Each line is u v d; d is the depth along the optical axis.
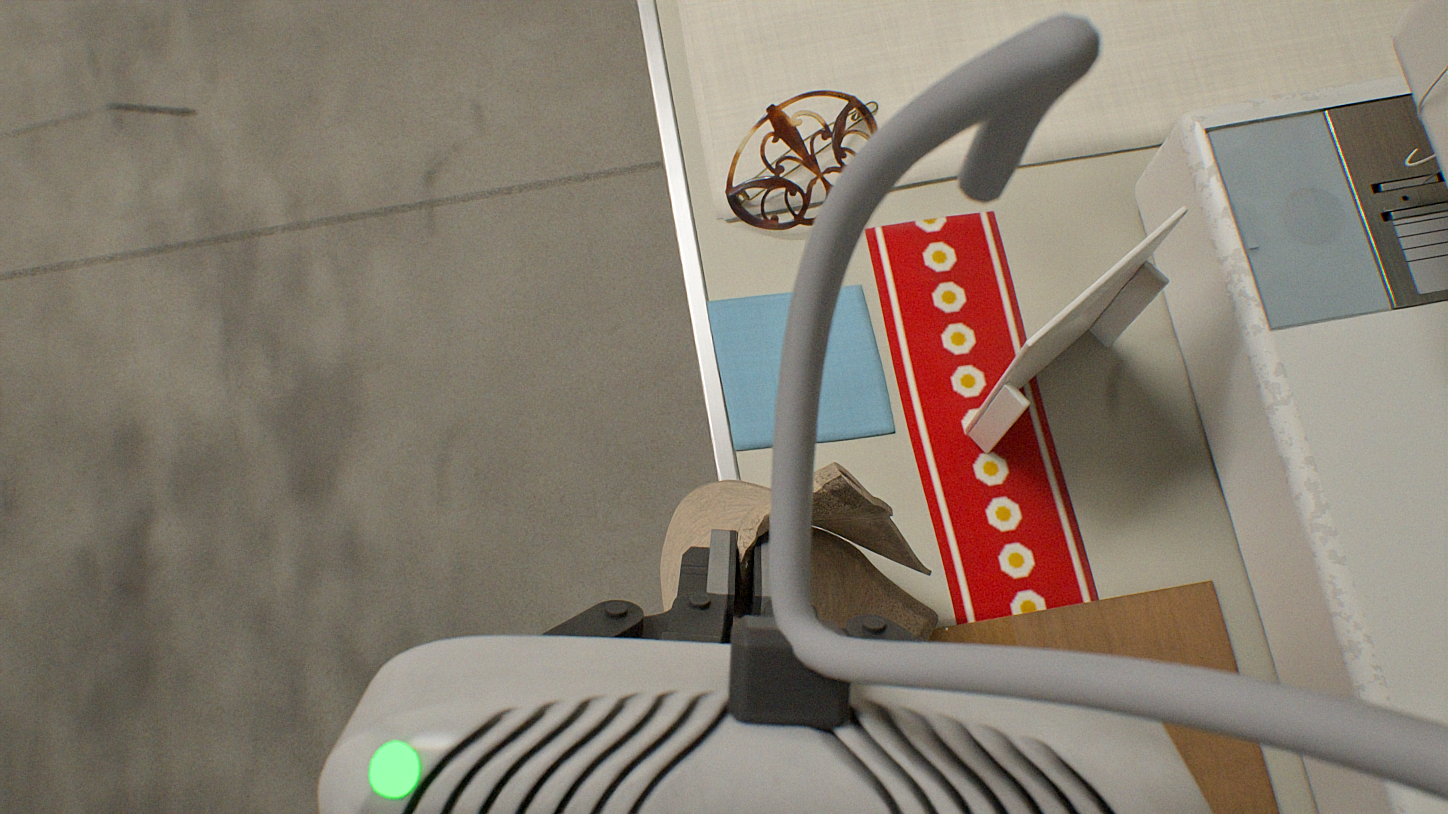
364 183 1.361
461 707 0.113
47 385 1.305
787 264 0.516
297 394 1.291
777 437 0.107
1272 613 0.443
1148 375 0.496
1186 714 0.075
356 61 1.408
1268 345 0.421
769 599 0.263
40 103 1.408
